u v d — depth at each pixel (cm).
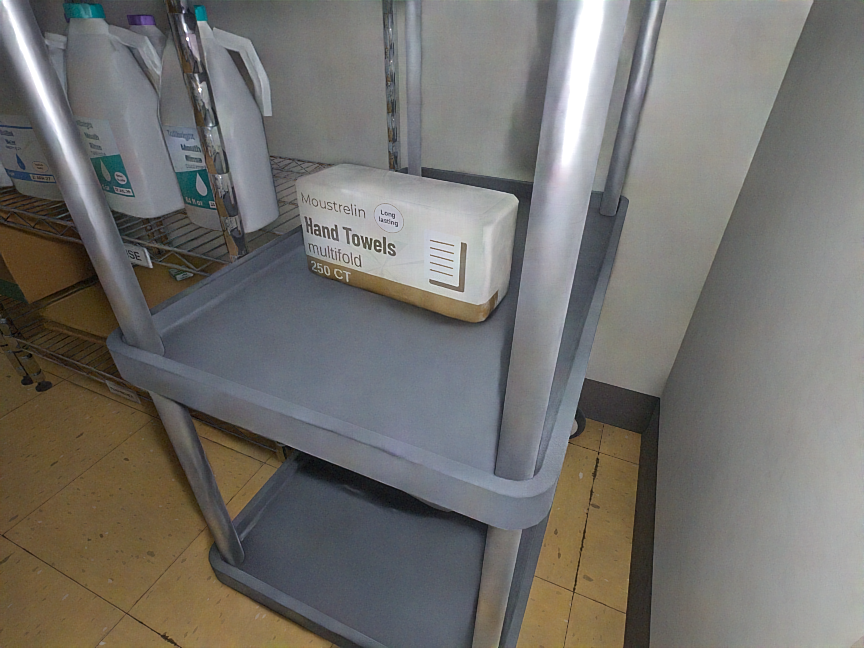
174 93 57.1
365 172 52.3
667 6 63.6
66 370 115.4
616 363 95.2
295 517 67.2
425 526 66.3
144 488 87.4
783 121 57.4
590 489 88.6
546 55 72.4
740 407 47.0
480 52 75.9
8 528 80.4
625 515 84.1
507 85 76.8
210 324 47.0
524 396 25.5
